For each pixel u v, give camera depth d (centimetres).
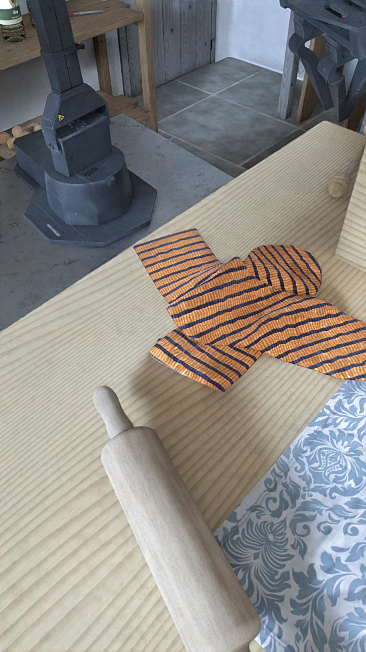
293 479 33.9
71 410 37.9
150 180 85.8
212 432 36.5
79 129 69.5
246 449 35.6
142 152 92.0
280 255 48.1
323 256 49.2
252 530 31.7
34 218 77.7
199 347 40.7
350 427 36.5
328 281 46.8
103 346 42.0
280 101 224.5
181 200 81.8
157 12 228.6
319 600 29.0
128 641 27.9
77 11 184.4
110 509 32.8
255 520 32.1
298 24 44.3
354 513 32.3
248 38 265.7
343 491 33.3
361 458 34.9
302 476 34.1
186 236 51.1
